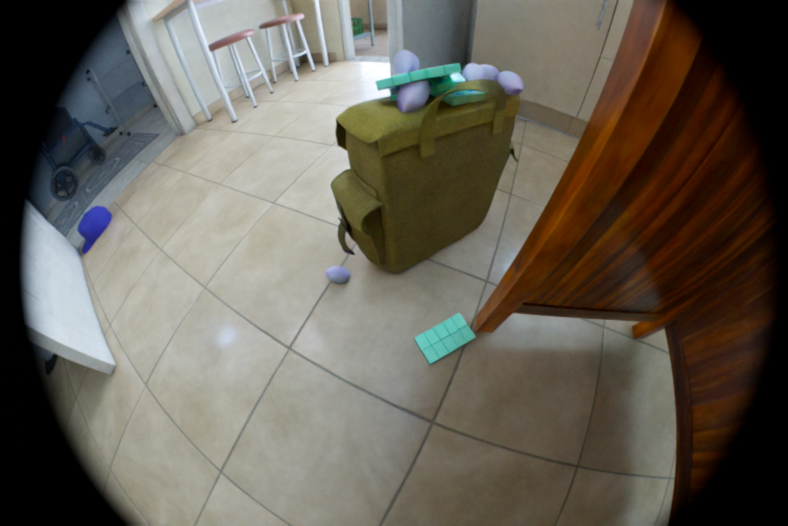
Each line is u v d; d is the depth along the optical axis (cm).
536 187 76.0
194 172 88.8
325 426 42.3
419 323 53.6
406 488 36.0
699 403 24.2
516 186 76.0
